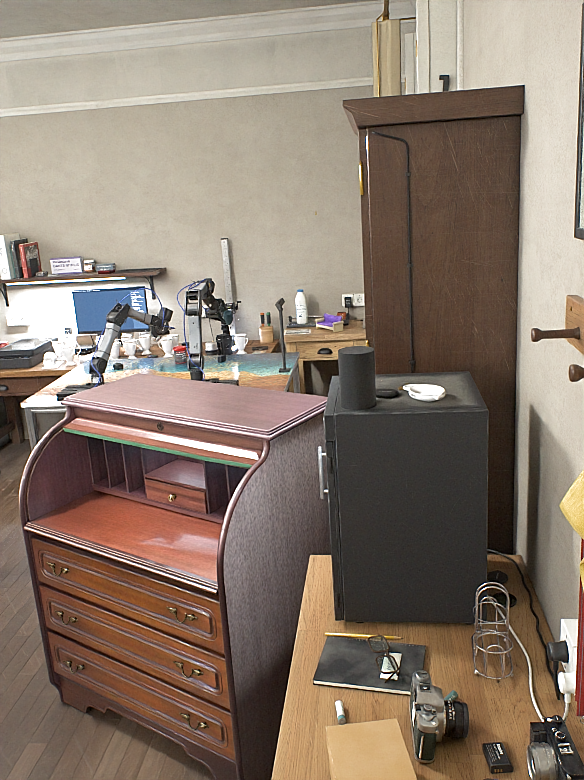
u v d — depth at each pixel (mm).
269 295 5293
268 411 2301
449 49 2828
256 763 2245
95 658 2503
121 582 2308
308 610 1701
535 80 1551
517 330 1843
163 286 5369
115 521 2486
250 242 5205
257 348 5071
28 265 5230
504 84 1914
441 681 1431
